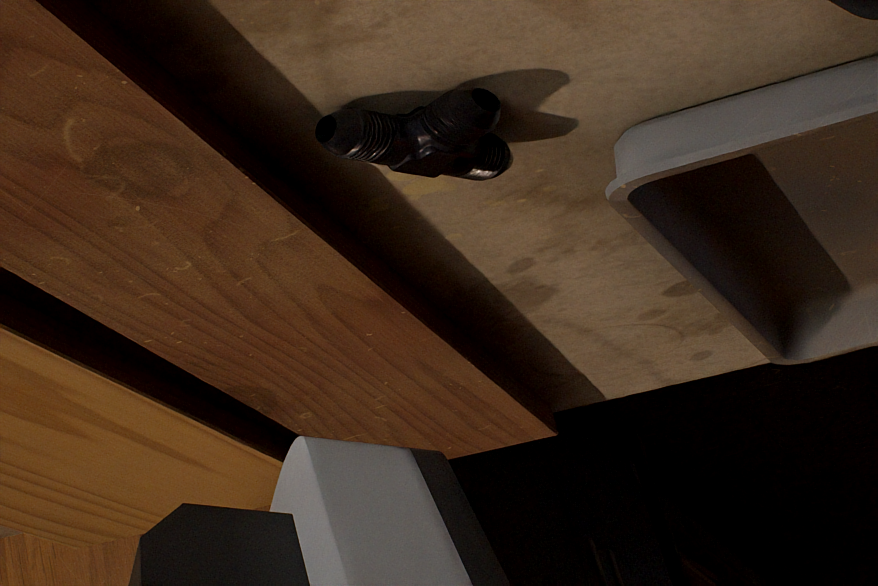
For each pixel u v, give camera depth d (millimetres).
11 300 635
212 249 587
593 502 2897
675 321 779
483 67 533
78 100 480
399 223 632
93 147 506
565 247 678
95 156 512
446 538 78
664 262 709
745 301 720
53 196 532
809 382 3541
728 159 561
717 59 552
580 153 601
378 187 601
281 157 568
